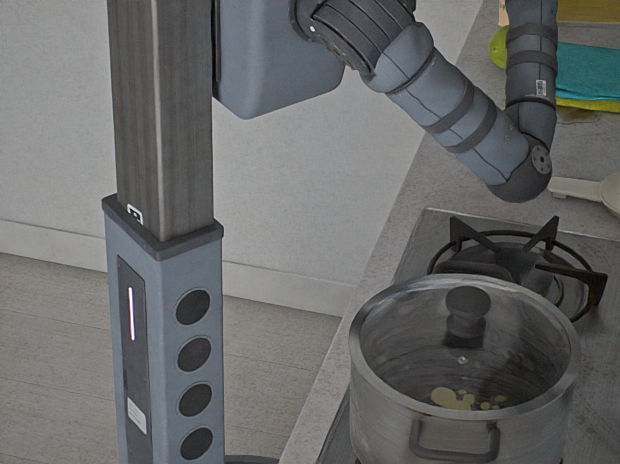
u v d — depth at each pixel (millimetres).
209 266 2130
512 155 1988
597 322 1951
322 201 3242
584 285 1998
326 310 3372
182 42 1950
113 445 3059
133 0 1938
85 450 3048
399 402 1583
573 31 2529
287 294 3377
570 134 2295
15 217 3478
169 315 2131
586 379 1869
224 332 3327
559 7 2579
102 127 3293
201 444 2281
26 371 3222
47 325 3336
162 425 2228
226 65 2003
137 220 2119
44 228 3463
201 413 2250
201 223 2104
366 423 1644
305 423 1816
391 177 3169
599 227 2119
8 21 3220
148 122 2006
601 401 1839
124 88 2031
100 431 3089
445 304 1626
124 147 2084
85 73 3235
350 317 1965
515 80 2078
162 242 2082
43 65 3253
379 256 2063
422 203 2156
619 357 1900
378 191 3194
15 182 3428
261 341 3306
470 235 2021
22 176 3415
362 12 1872
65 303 3394
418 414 1580
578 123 2318
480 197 2169
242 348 3288
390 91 1935
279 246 3329
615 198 2161
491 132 1969
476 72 2426
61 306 3386
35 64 3257
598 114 2338
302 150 3192
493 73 2425
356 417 1666
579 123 2318
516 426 1584
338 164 3186
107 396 3168
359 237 3263
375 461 1654
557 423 1627
